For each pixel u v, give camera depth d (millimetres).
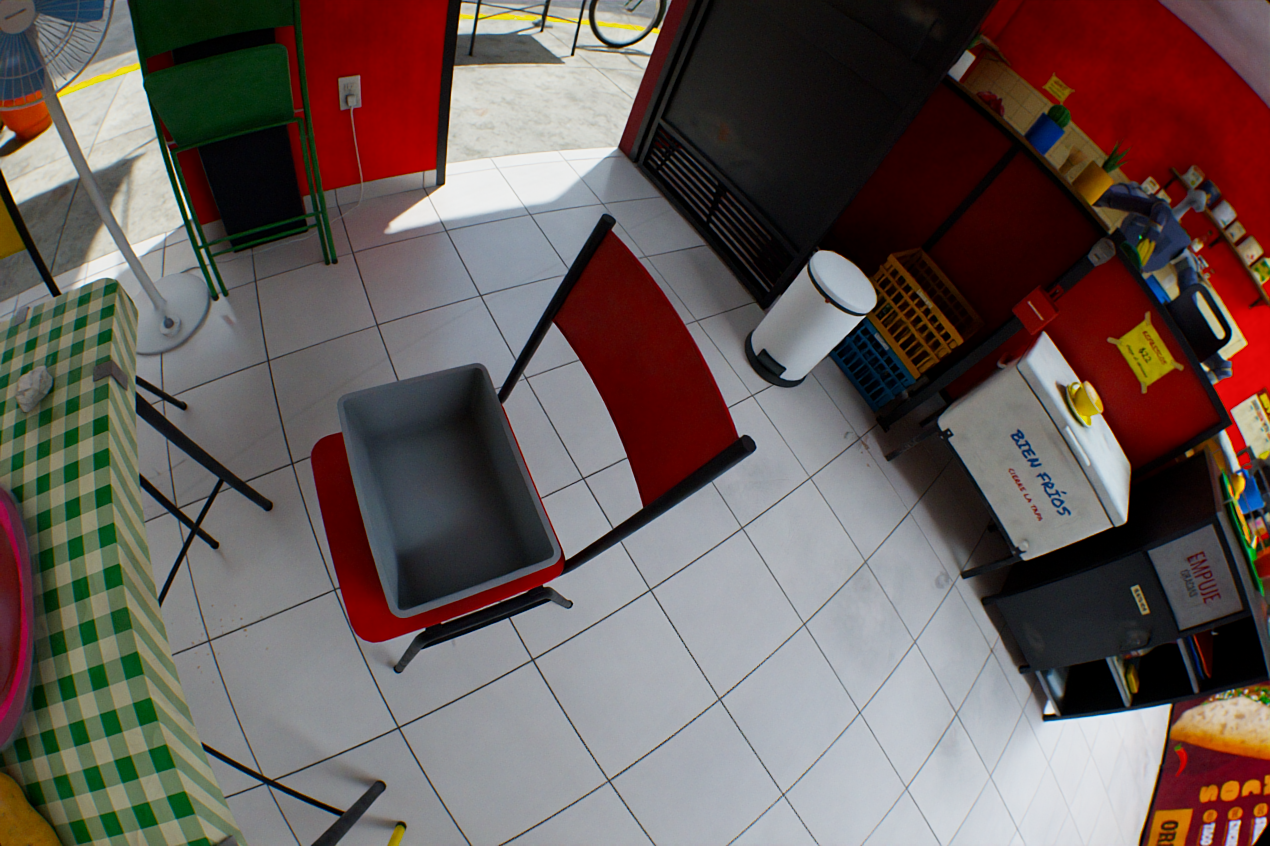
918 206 1570
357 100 1197
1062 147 2441
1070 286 959
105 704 199
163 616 725
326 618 872
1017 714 1179
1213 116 1312
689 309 1701
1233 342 1674
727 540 1263
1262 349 1463
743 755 955
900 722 1086
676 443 500
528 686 932
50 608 210
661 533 1221
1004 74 2567
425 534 632
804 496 1417
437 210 1609
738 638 1121
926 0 863
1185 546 729
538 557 620
